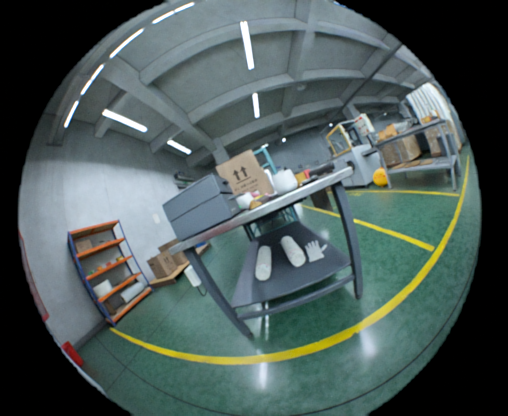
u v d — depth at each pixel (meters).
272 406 0.137
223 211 0.497
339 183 0.426
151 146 3.823
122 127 2.293
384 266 0.536
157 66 1.095
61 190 0.723
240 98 3.365
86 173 1.347
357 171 2.129
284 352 0.412
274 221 3.403
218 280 1.522
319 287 0.745
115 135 2.213
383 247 0.671
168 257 2.300
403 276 0.370
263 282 0.719
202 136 4.537
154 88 1.733
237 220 0.445
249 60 1.410
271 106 5.031
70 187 0.944
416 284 0.261
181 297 1.381
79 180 1.167
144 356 0.443
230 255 2.310
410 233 0.543
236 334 0.635
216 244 3.889
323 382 0.181
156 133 3.586
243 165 1.082
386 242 0.686
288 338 0.488
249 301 0.599
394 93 3.313
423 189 0.724
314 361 0.301
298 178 0.552
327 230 1.480
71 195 0.970
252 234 1.989
